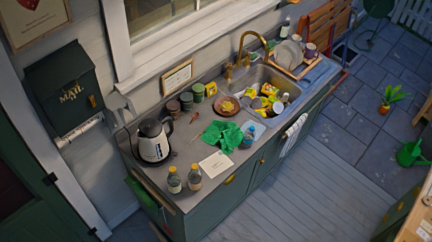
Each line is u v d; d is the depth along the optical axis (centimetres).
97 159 164.3
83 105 121.0
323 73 210.6
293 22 247.0
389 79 345.3
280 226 233.3
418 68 363.5
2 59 88.8
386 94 298.9
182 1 255.8
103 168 173.0
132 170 171.5
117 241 219.7
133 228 227.3
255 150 169.6
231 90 205.2
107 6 111.6
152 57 153.2
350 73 347.1
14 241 141.9
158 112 178.2
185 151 167.4
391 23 426.1
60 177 144.1
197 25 171.2
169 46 158.9
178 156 165.3
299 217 238.3
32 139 117.8
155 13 243.4
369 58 367.3
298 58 205.8
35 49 100.9
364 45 383.5
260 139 174.3
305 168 266.8
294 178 260.4
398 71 356.0
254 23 203.7
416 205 159.6
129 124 165.6
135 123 167.9
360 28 408.3
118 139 164.7
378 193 251.8
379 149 281.5
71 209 165.8
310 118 248.2
